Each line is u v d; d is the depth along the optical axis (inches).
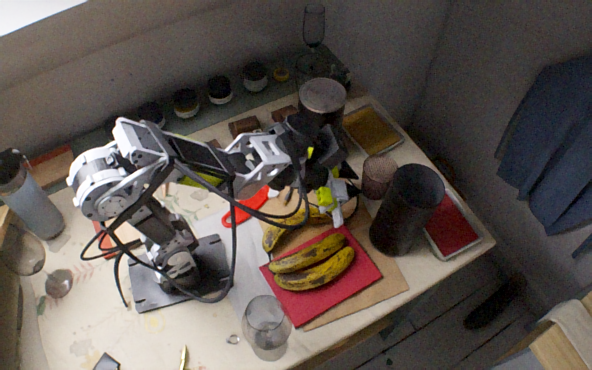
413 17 56.87
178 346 31.74
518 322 65.97
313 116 35.23
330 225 37.41
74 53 35.38
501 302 63.63
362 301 33.63
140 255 35.48
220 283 34.22
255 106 45.57
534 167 53.14
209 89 43.77
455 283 70.28
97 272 35.00
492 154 63.62
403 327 66.31
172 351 31.51
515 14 48.44
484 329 65.63
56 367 30.34
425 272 35.12
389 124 43.57
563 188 50.10
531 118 50.82
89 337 31.85
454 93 66.05
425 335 65.48
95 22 30.46
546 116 48.83
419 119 77.93
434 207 29.63
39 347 31.11
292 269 32.76
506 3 48.91
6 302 33.10
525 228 62.70
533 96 49.29
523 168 56.42
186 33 41.73
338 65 49.21
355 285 33.95
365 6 50.93
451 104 67.87
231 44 45.78
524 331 65.05
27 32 25.89
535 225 60.35
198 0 36.27
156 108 42.24
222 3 40.23
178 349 31.61
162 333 32.28
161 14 35.83
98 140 43.18
